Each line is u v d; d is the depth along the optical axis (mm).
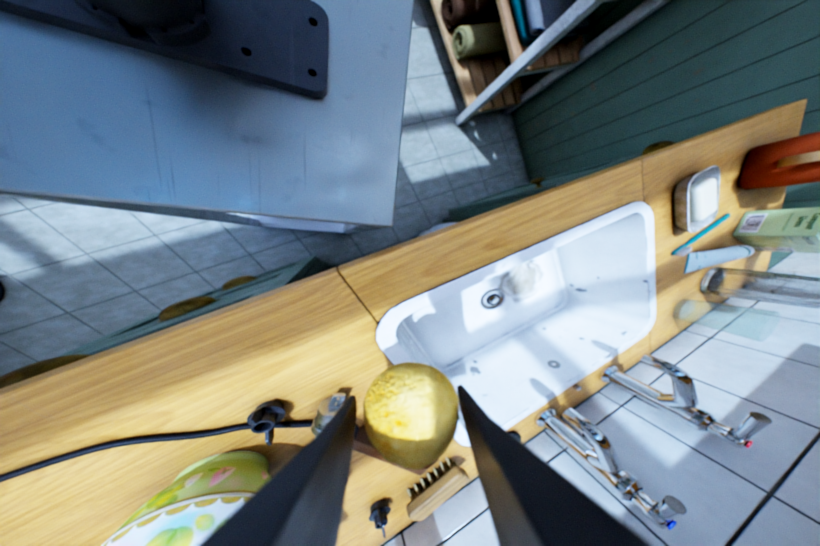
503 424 348
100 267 741
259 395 205
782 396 343
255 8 142
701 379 400
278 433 221
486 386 416
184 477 183
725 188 405
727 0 524
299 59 156
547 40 587
